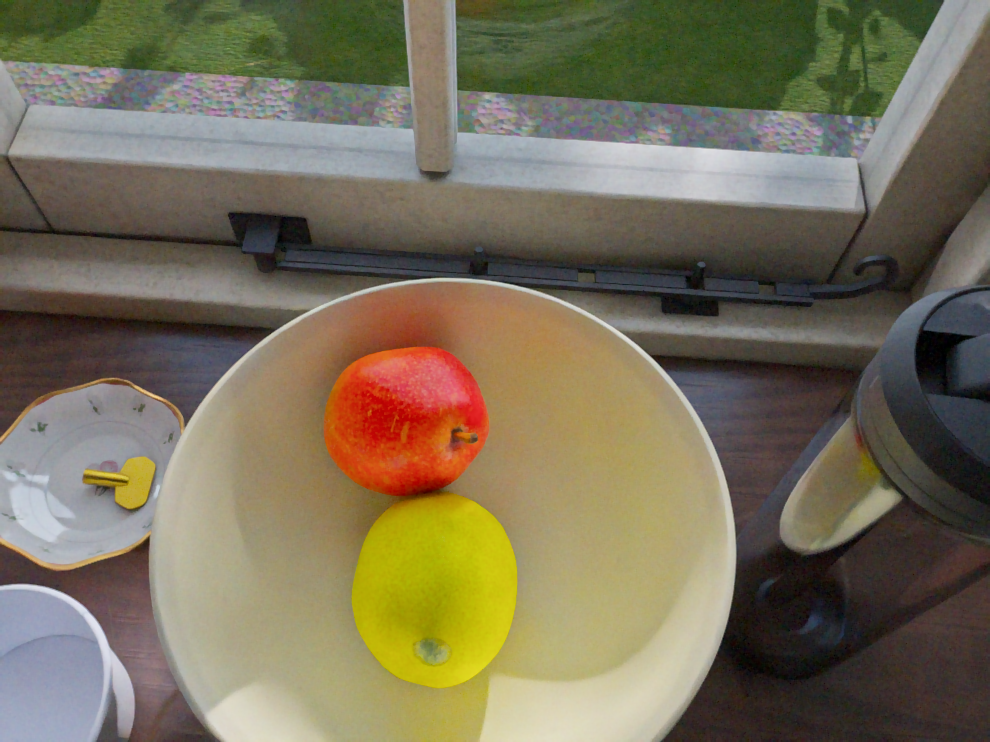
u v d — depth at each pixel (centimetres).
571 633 42.4
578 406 44.7
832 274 52.7
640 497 42.9
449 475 40.3
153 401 47.8
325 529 44.7
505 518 46.0
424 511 39.1
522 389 45.9
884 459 26.4
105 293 51.3
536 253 52.4
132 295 51.3
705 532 38.1
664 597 39.6
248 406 41.1
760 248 50.7
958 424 24.3
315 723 38.1
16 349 51.8
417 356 40.7
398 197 48.9
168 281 51.6
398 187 48.2
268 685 38.2
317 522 44.6
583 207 48.6
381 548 38.0
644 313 51.3
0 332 52.3
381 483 40.3
